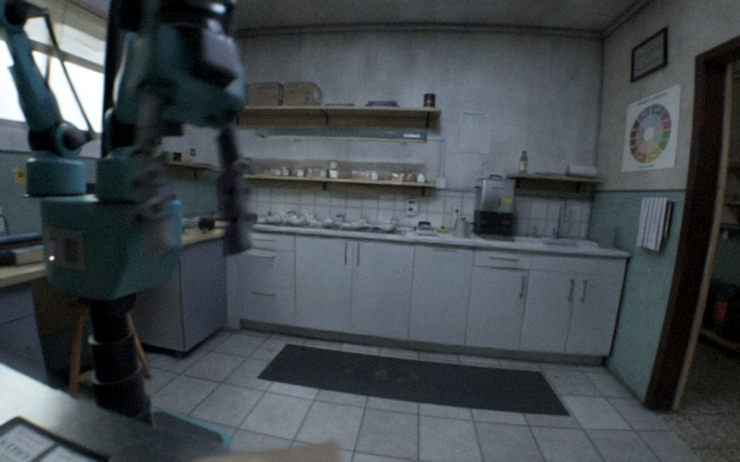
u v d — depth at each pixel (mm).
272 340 2262
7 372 378
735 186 2529
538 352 2147
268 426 1407
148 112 198
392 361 2079
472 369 2018
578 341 2038
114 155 604
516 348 2099
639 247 1844
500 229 2296
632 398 1697
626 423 1483
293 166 2754
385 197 2669
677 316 1503
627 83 2011
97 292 652
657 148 1716
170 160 2026
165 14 221
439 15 2314
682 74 1503
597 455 1280
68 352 1498
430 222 2474
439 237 2136
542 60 2384
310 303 2259
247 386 1696
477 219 2383
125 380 772
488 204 2287
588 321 2014
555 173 2316
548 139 2451
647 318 1713
